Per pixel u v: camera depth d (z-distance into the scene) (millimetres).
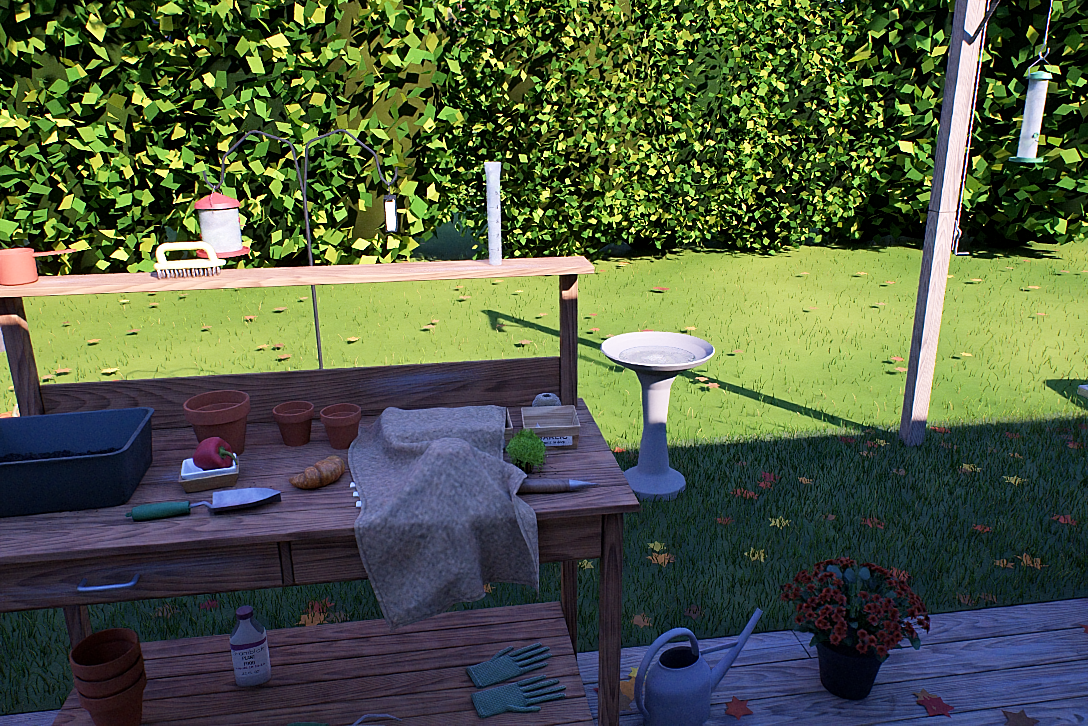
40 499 1715
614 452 4145
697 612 2857
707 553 3228
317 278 1998
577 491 1809
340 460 1874
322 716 2067
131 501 1781
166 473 1912
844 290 7430
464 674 2213
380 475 1881
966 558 3178
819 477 3839
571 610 2499
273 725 2039
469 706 2097
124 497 1764
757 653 2652
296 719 2058
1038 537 3323
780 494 3669
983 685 2501
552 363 2280
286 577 1709
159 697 2137
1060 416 4513
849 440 4261
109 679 1938
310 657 2285
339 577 1727
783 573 3089
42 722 2384
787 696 2463
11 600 1630
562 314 2213
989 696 2456
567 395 2285
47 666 2616
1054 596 2935
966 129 3712
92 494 1734
